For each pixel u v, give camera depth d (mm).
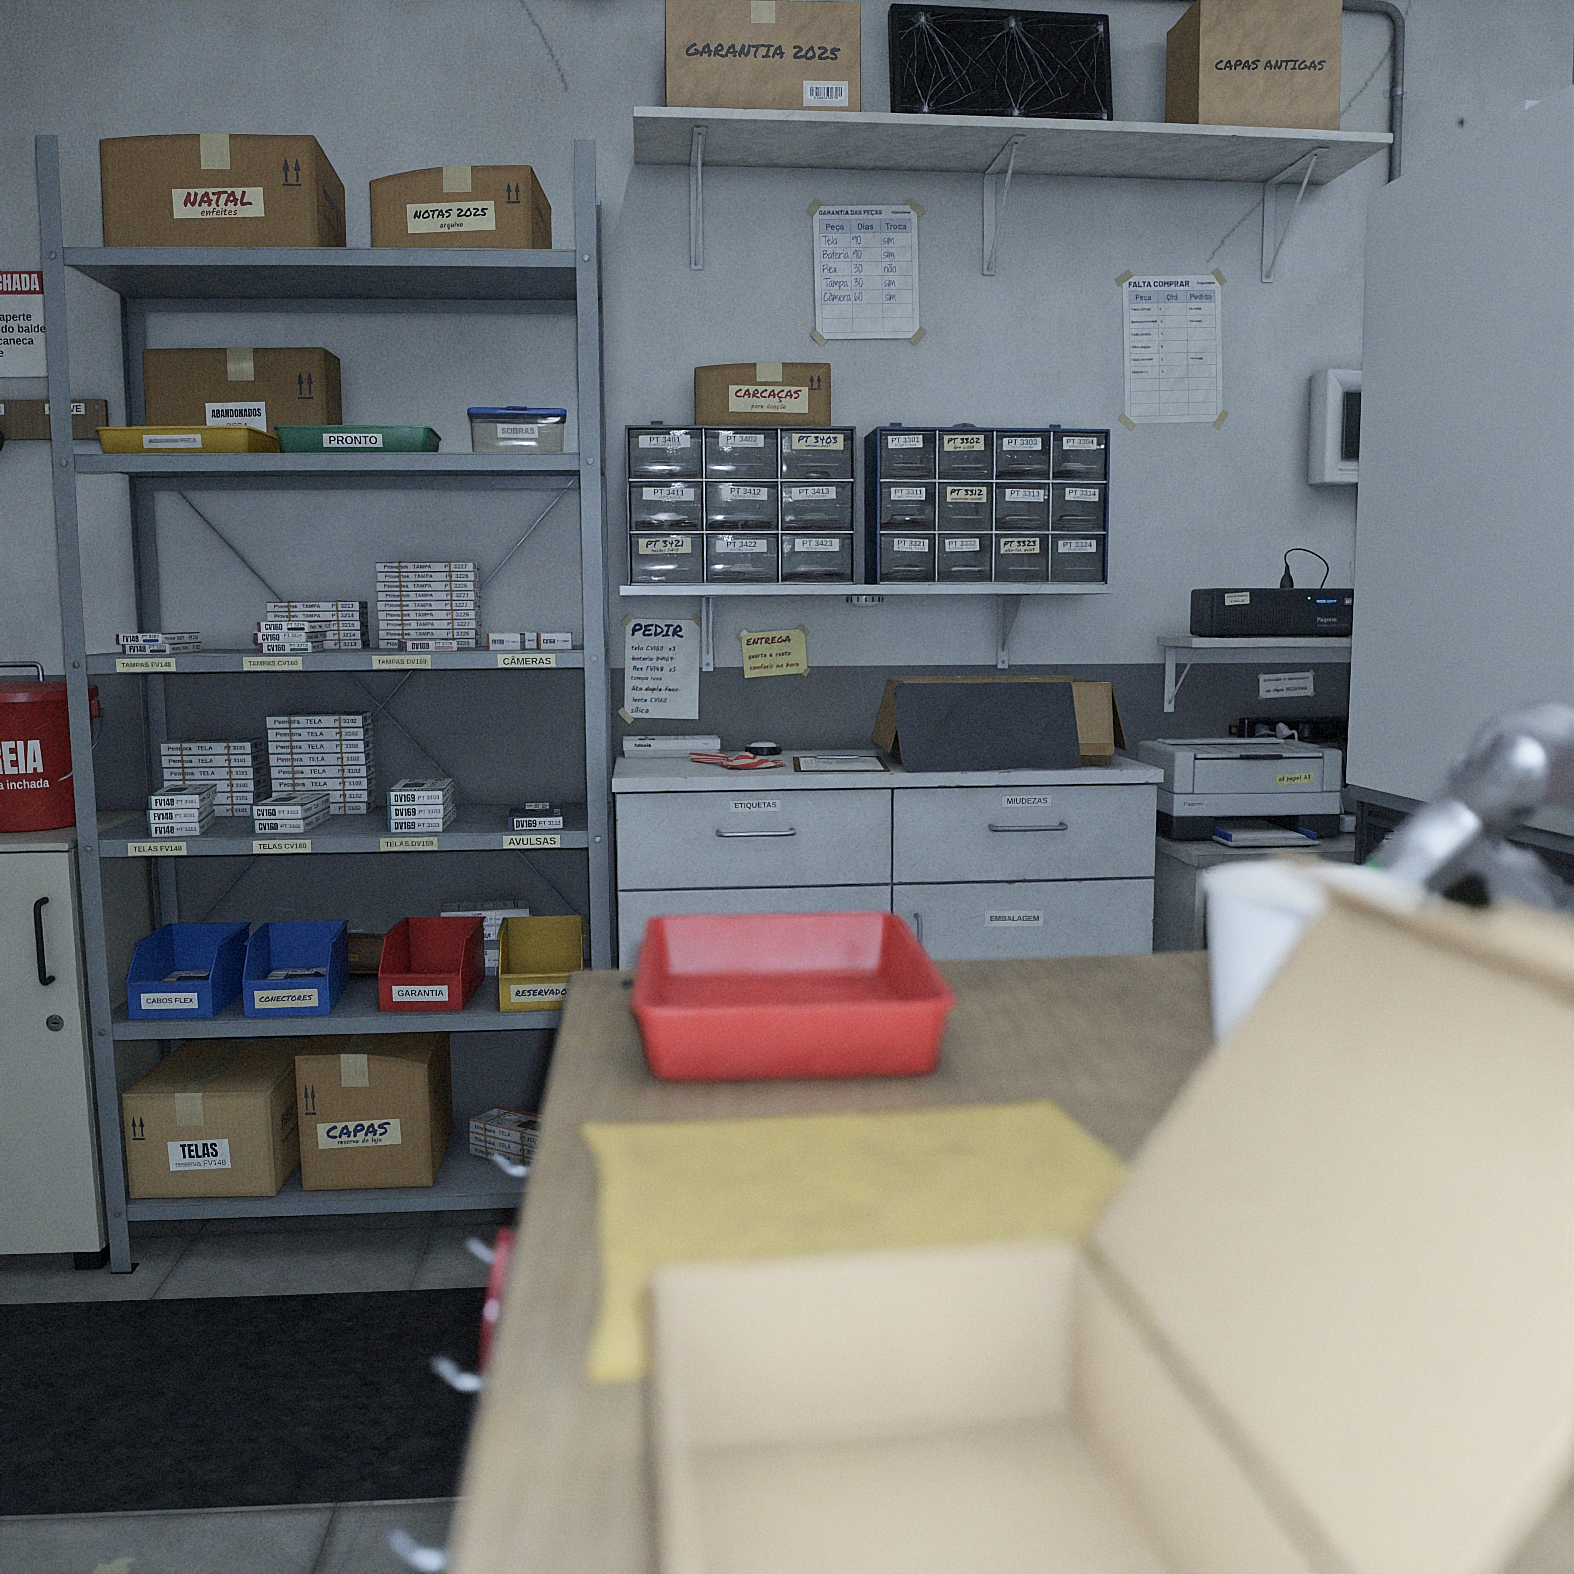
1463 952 402
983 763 2581
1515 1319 322
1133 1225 478
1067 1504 452
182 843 2478
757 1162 746
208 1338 2326
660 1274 479
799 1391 491
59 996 2472
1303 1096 439
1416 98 2910
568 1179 726
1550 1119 348
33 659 2794
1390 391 2217
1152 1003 1045
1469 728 2035
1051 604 2975
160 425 2631
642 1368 540
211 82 2686
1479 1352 326
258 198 2398
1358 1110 413
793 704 2951
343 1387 2180
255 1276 2558
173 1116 2564
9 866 2435
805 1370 490
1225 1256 427
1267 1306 398
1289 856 2570
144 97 2678
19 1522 1843
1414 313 2142
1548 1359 308
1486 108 2926
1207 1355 407
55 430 2366
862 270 2847
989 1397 501
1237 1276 416
